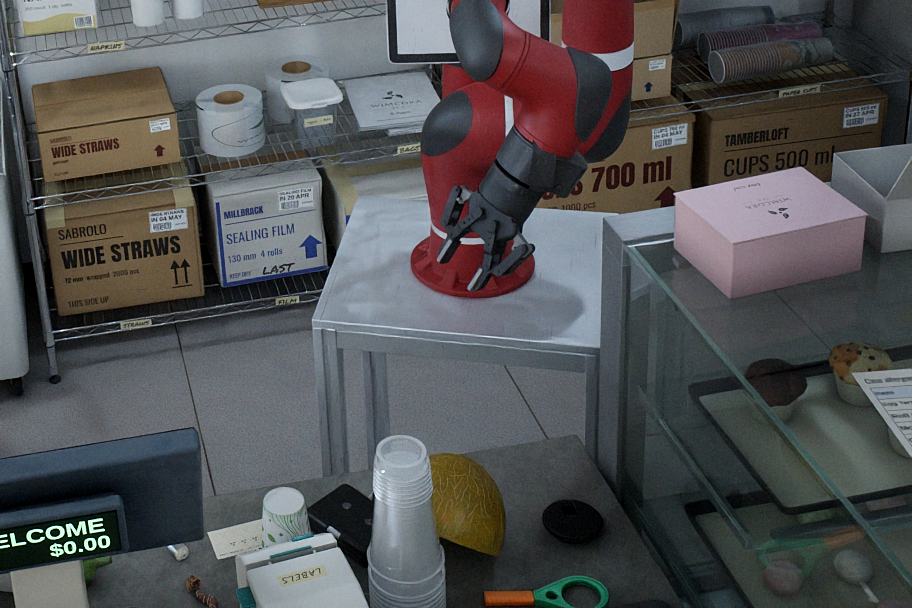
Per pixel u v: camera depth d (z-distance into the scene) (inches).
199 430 138.99
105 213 144.55
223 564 73.40
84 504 59.46
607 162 148.98
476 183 90.37
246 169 151.18
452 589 70.49
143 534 65.35
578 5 82.74
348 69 160.63
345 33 158.98
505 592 69.27
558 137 69.71
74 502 59.61
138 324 146.94
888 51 161.26
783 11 166.20
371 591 67.98
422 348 89.90
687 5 164.05
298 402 141.60
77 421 141.79
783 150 151.74
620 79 83.98
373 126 146.07
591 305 90.20
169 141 143.63
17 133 137.26
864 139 152.37
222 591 71.67
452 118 86.73
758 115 149.93
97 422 141.37
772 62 149.58
